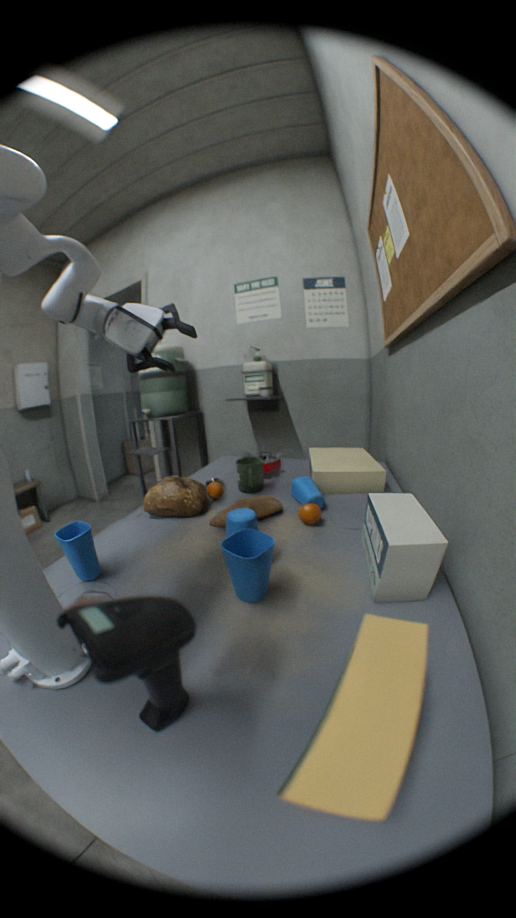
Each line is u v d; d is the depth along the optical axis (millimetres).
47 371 1975
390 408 866
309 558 431
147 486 2942
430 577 268
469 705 102
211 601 341
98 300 380
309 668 219
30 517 1774
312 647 248
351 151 422
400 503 374
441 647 194
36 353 1902
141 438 3684
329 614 298
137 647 115
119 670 95
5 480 157
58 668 169
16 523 172
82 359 2129
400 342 644
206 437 1792
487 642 150
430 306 331
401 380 684
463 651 173
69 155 450
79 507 2351
